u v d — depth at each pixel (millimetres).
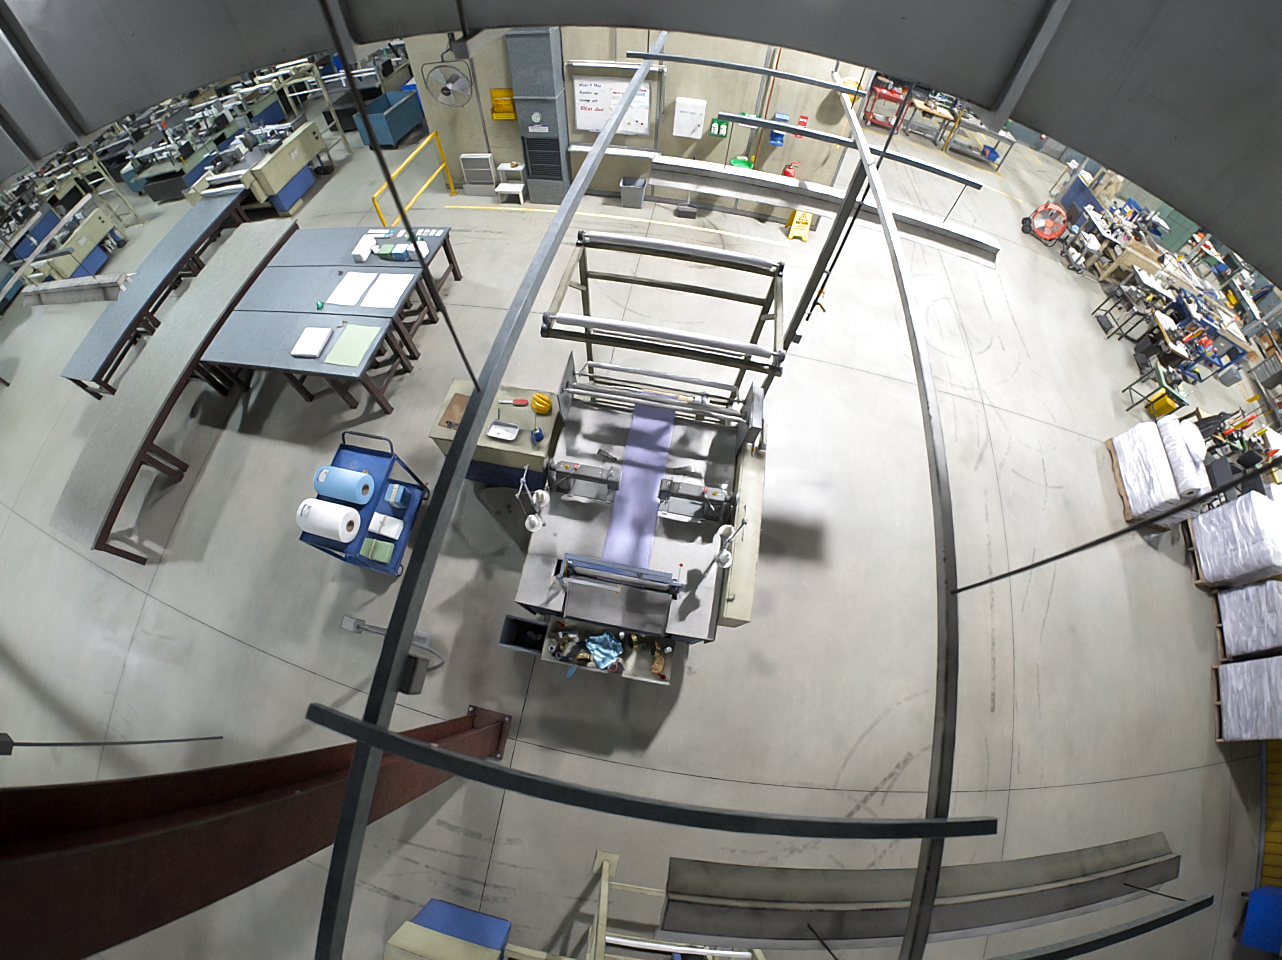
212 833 665
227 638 3457
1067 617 3619
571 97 4686
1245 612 3048
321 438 4342
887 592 3775
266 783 1104
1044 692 3327
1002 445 4442
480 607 3698
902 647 3570
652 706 3403
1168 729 3007
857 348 4920
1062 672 3392
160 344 4037
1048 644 3517
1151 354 5116
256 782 1059
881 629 3640
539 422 3387
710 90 4340
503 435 3335
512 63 4063
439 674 3459
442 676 3454
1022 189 7267
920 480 4237
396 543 3734
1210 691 3106
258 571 3741
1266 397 5346
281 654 3441
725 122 4676
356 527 3055
